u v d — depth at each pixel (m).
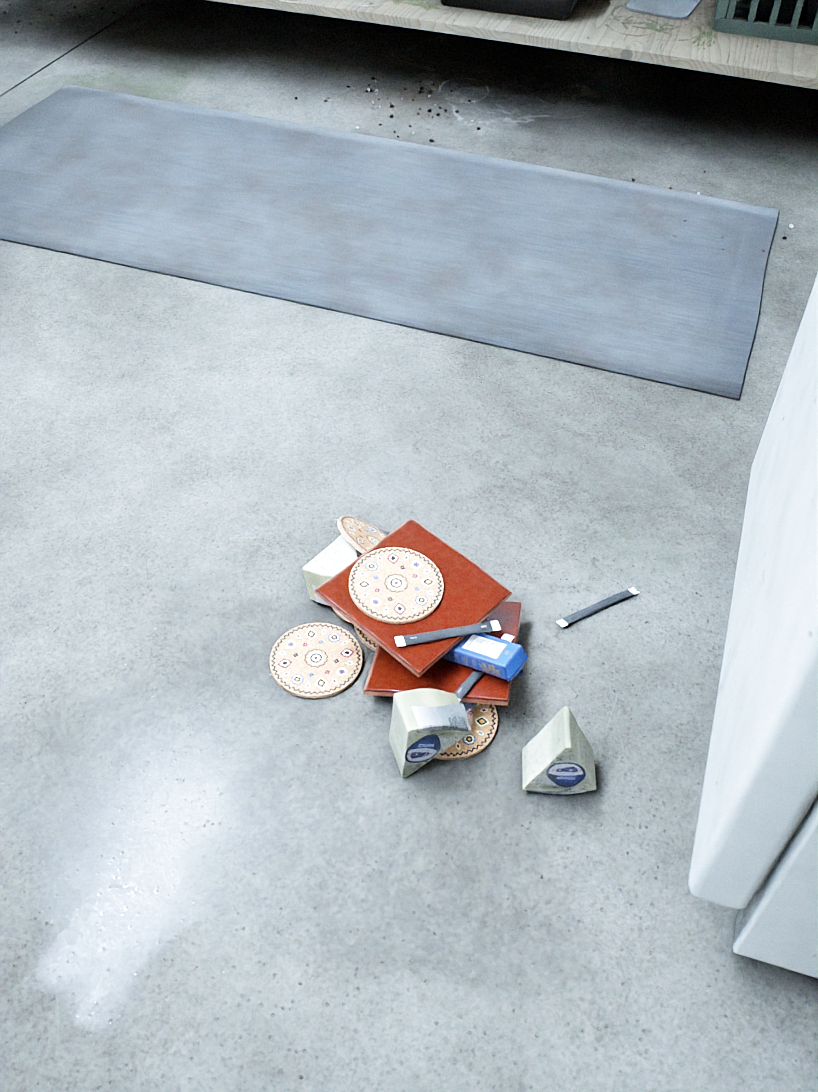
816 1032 0.844
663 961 0.884
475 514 1.269
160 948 0.882
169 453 1.335
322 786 0.998
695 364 1.493
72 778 0.997
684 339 1.537
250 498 1.279
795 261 1.717
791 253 1.735
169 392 1.425
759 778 0.681
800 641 0.607
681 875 0.941
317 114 2.078
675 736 1.048
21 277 1.625
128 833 0.957
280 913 0.907
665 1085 0.814
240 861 0.941
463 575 1.092
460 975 0.872
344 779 1.004
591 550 1.230
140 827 0.962
